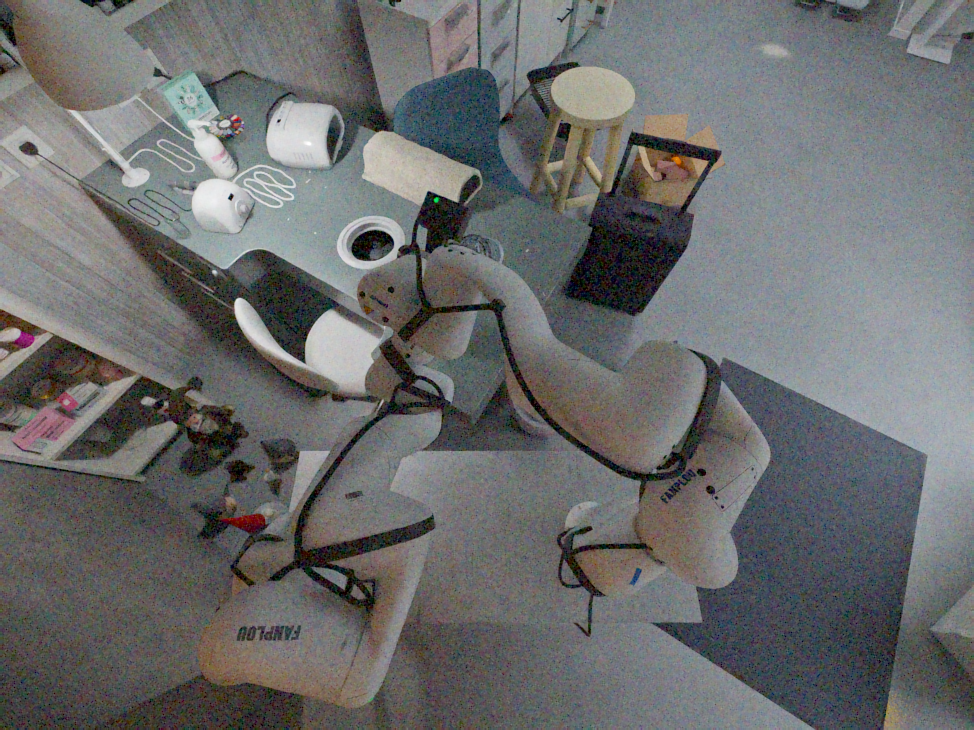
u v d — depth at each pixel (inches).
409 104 48.84
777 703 52.67
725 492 14.85
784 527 61.24
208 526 61.53
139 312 61.44
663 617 33.57
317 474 16.64
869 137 96.95
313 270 42.40
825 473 64.51
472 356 38.31
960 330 75.39
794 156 94.30
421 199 45.97
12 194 43.62
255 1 54.70
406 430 20.10
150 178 47.86
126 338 61.64
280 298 53.71
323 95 70.78
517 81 93.33
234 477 64.51
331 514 14.86
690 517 14.53
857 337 74.79
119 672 29.79
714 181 91.03
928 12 110.43
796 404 69.23
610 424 13.83
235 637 13.46
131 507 54.69
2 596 29.67
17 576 32.19
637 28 115.65
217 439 61.82
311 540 14.82
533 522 36.59
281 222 45.08
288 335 60.84
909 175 91.78
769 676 53.72
